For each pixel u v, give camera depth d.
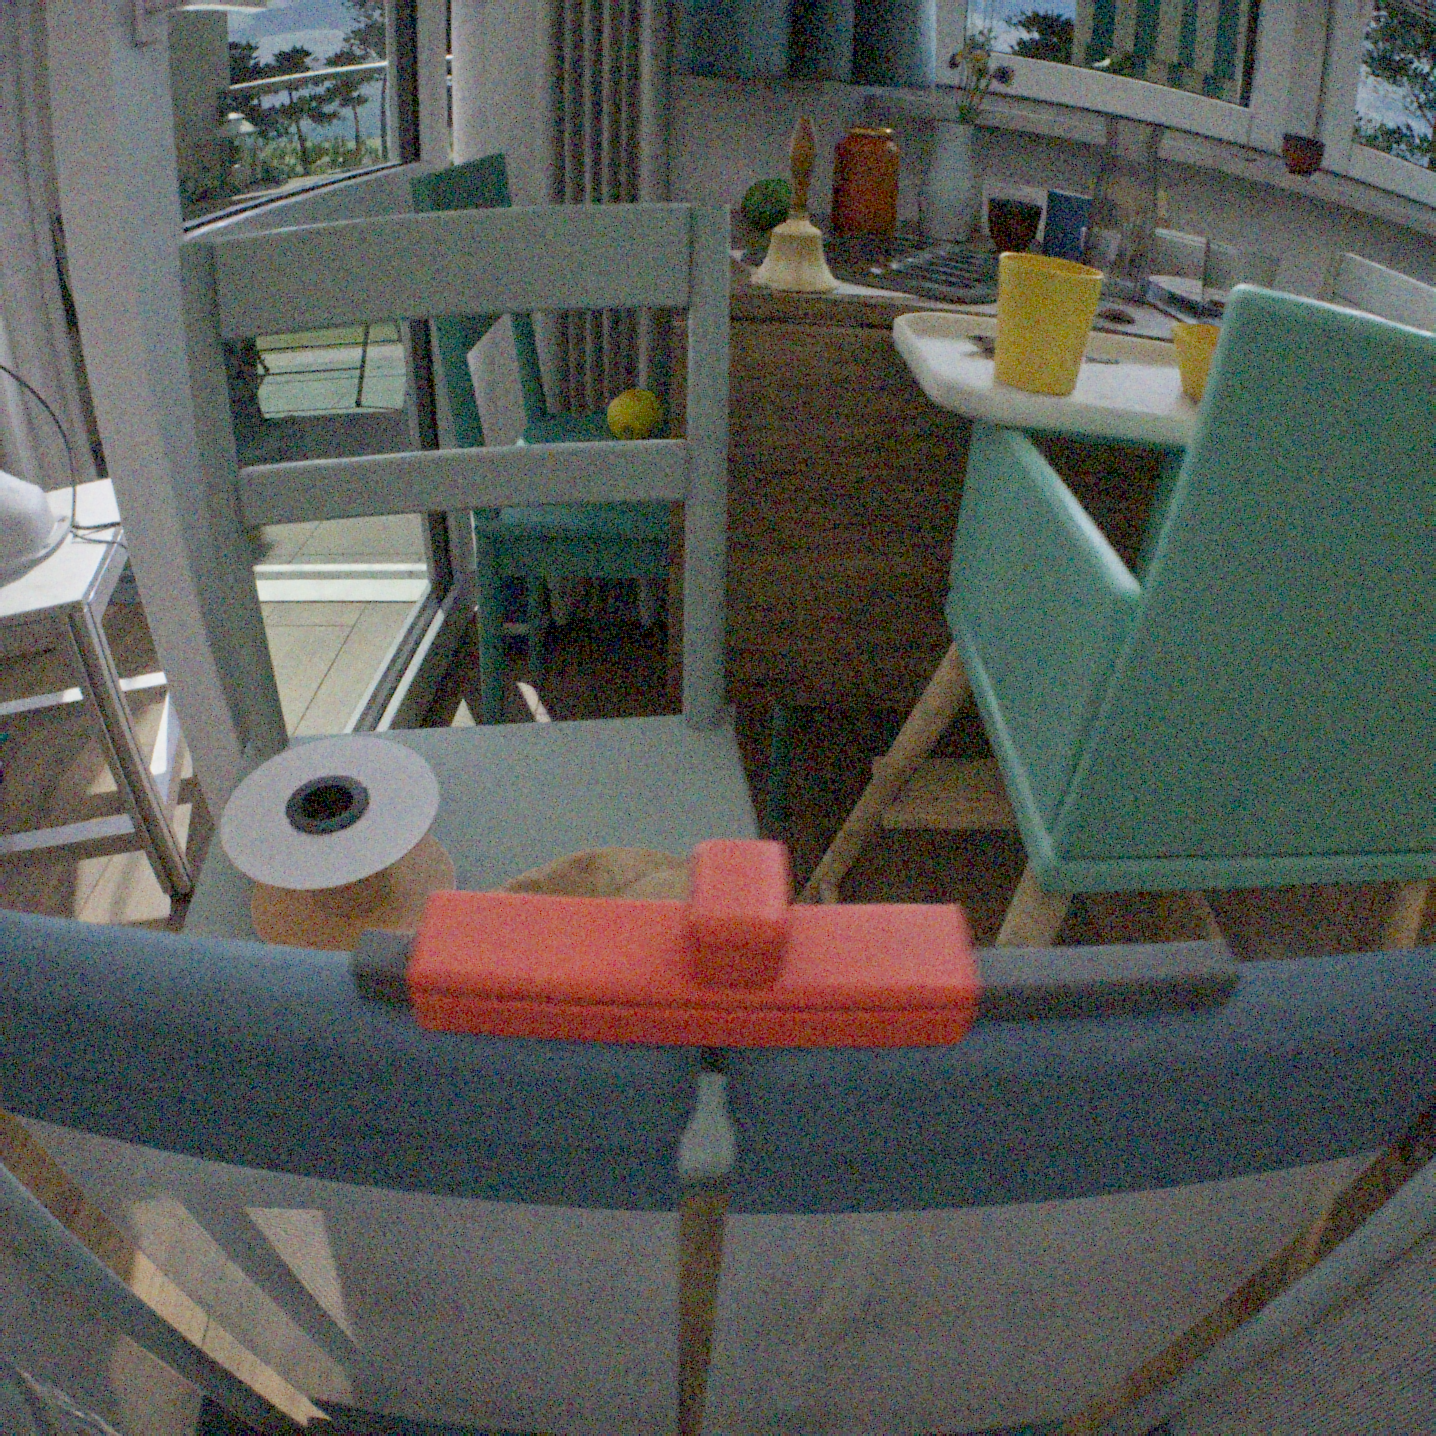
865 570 0.931
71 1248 0.344
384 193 1.101
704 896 0.171
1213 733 0.418
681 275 0.618
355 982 0.187
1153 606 0.373
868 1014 0.179
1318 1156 0.253
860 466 0.866
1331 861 0.487
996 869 1.300
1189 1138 0.236
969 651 0.656
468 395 1.007
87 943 0.195
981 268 0.980
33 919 0.201
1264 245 1.338
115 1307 0.371
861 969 0.180
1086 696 0.442
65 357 1.571
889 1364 0.365
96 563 0.970
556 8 1.076
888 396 0.825
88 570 0.957
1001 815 0.862
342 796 0.594
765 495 0.886
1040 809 0.501
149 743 1.455
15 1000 0.189
